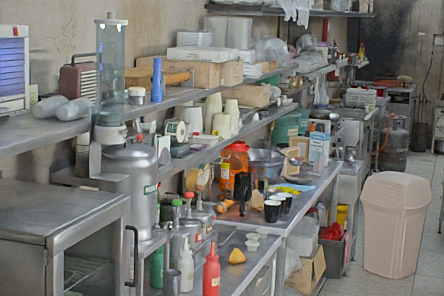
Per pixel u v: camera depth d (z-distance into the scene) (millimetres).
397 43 10241
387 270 5204
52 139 1970
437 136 9893
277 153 4476
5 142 1807
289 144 4993
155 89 2671
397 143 8159
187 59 3204
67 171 2727
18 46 2074
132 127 3196
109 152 2335
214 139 3370
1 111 1945
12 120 2141
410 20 10130
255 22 5143
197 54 3186
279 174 4324
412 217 5143
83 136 2634
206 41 3641
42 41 2539
